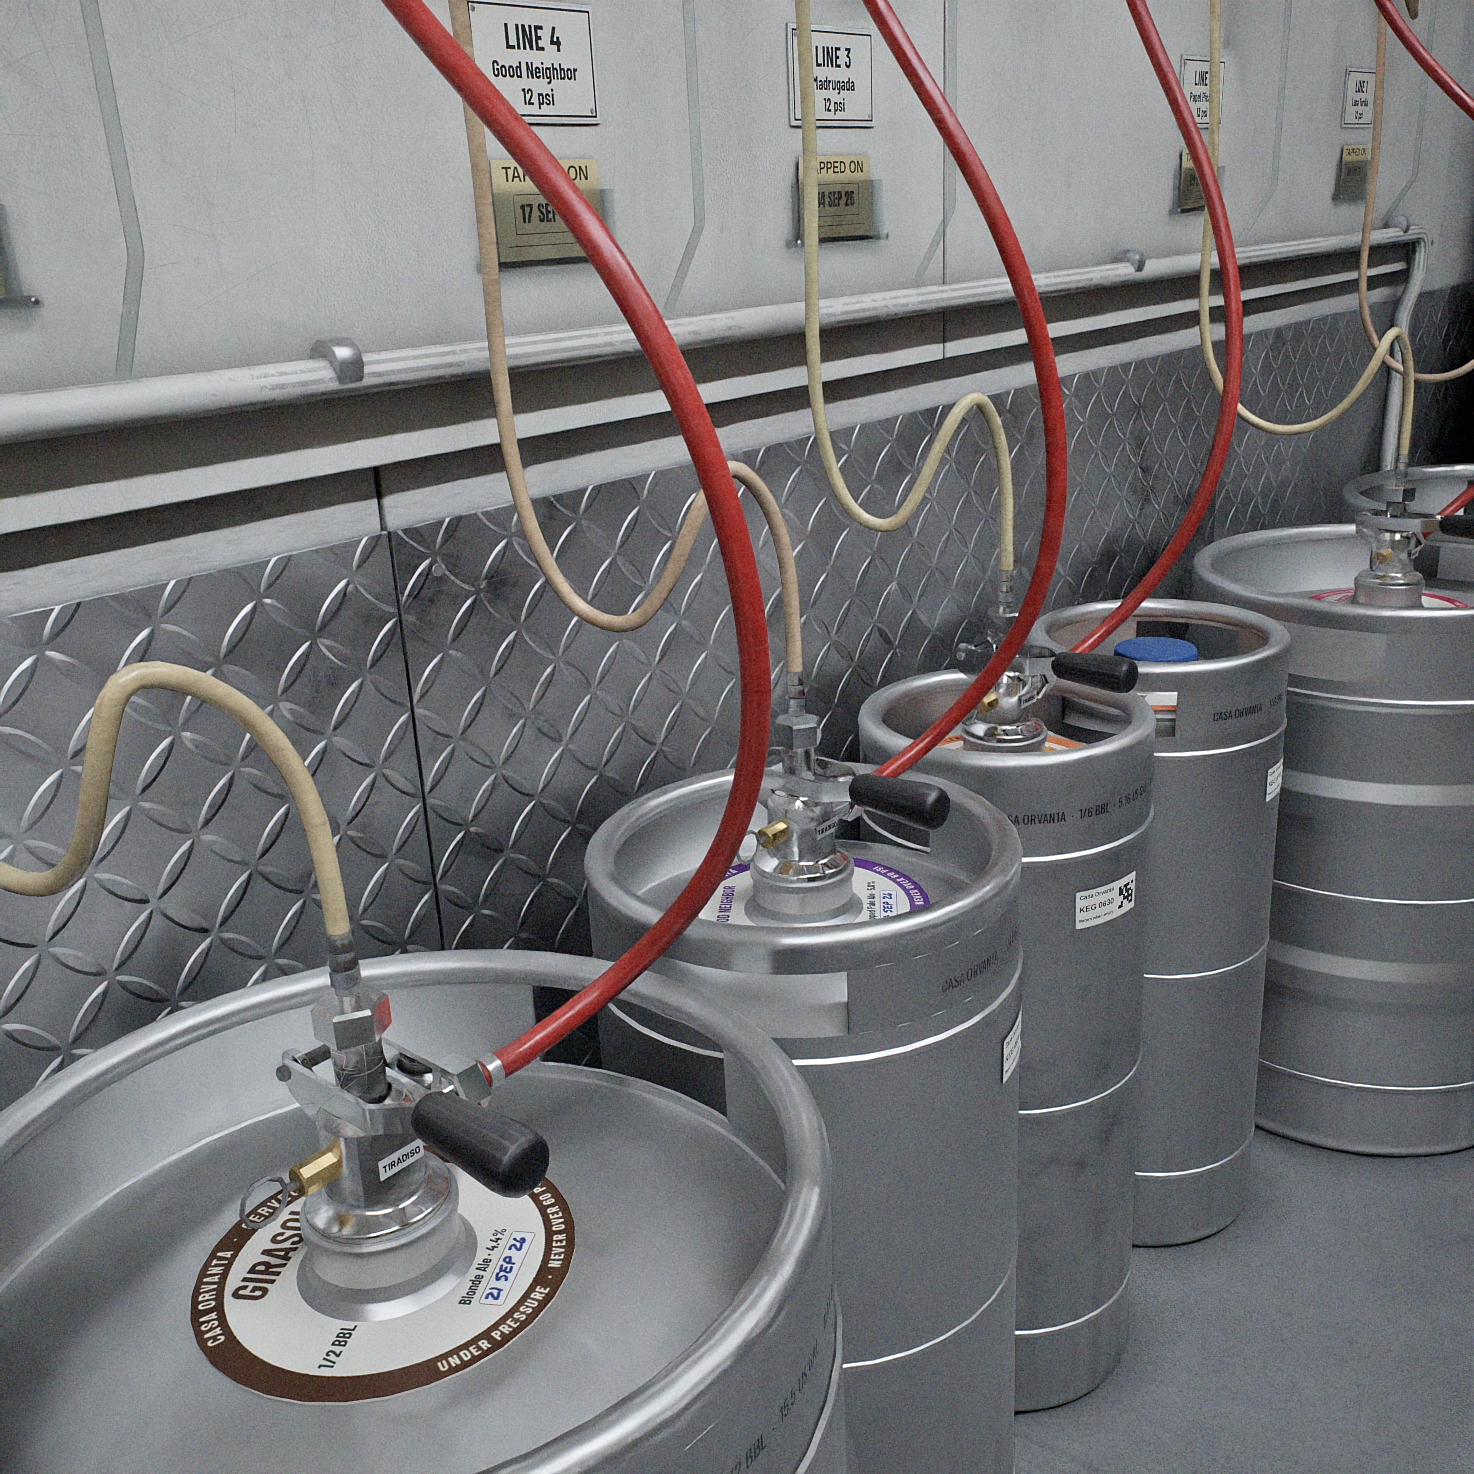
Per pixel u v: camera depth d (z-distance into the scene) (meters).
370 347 0.813
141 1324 0.621
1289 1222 1.453
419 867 0.926
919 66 0.855
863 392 1.190
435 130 0.819
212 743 0.801
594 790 1.033
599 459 0.983
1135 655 1.317
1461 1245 1.413
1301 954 1.498
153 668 0.509
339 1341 0.600
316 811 0.568
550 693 0.984
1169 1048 1.348
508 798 0.973
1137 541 1.608
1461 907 1.438
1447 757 1.385
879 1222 0.871
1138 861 1.117
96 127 0.683
